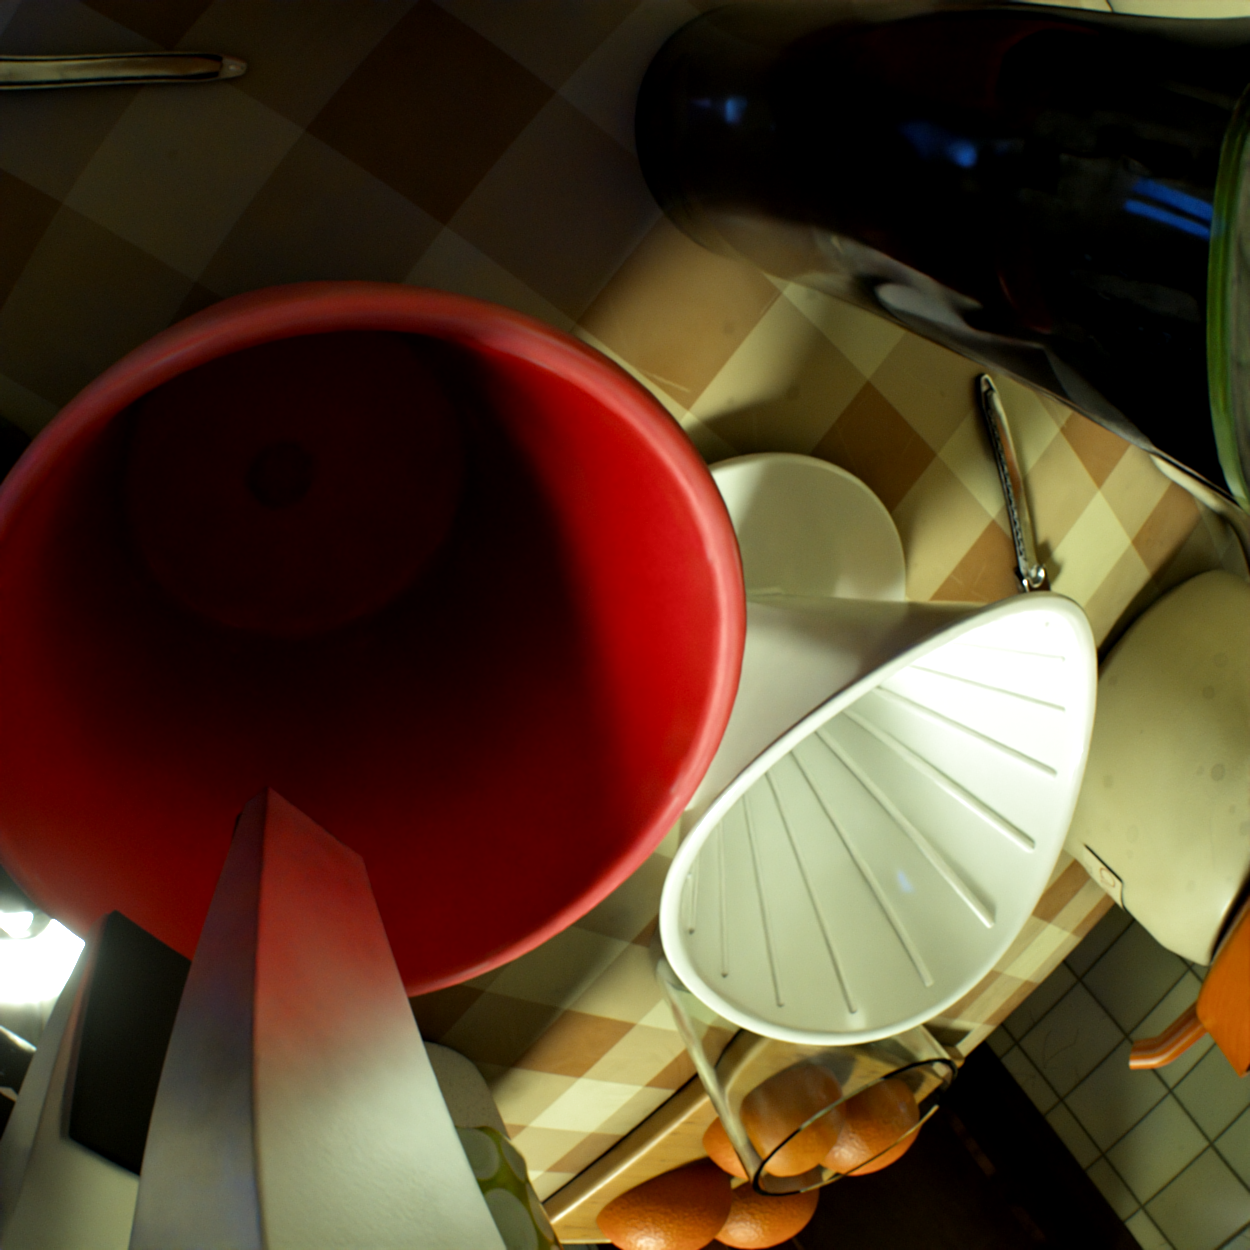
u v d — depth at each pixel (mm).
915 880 227
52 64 120
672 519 124
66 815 120
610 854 145
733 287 207
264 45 143
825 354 225
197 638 185
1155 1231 979
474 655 184
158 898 130
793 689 161
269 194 160
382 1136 57
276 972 63
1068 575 304
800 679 162
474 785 166
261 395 173
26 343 153
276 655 195
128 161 144
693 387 216
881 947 221
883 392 237
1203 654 297
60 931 203
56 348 157
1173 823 287
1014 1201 1118
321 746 178
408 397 185
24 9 116
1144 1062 296
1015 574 290
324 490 187
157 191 150
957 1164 1162
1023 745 213
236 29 138
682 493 116
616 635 153
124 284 157
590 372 103
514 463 175
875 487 252
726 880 213
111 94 134
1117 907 1356
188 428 170
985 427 256
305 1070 56
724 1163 378
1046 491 279
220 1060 55
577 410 120
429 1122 63
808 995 210
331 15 144
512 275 188
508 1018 309
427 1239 50
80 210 145
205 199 155
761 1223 427
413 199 172
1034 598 151
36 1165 62
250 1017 56
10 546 92
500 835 157
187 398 167
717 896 207
